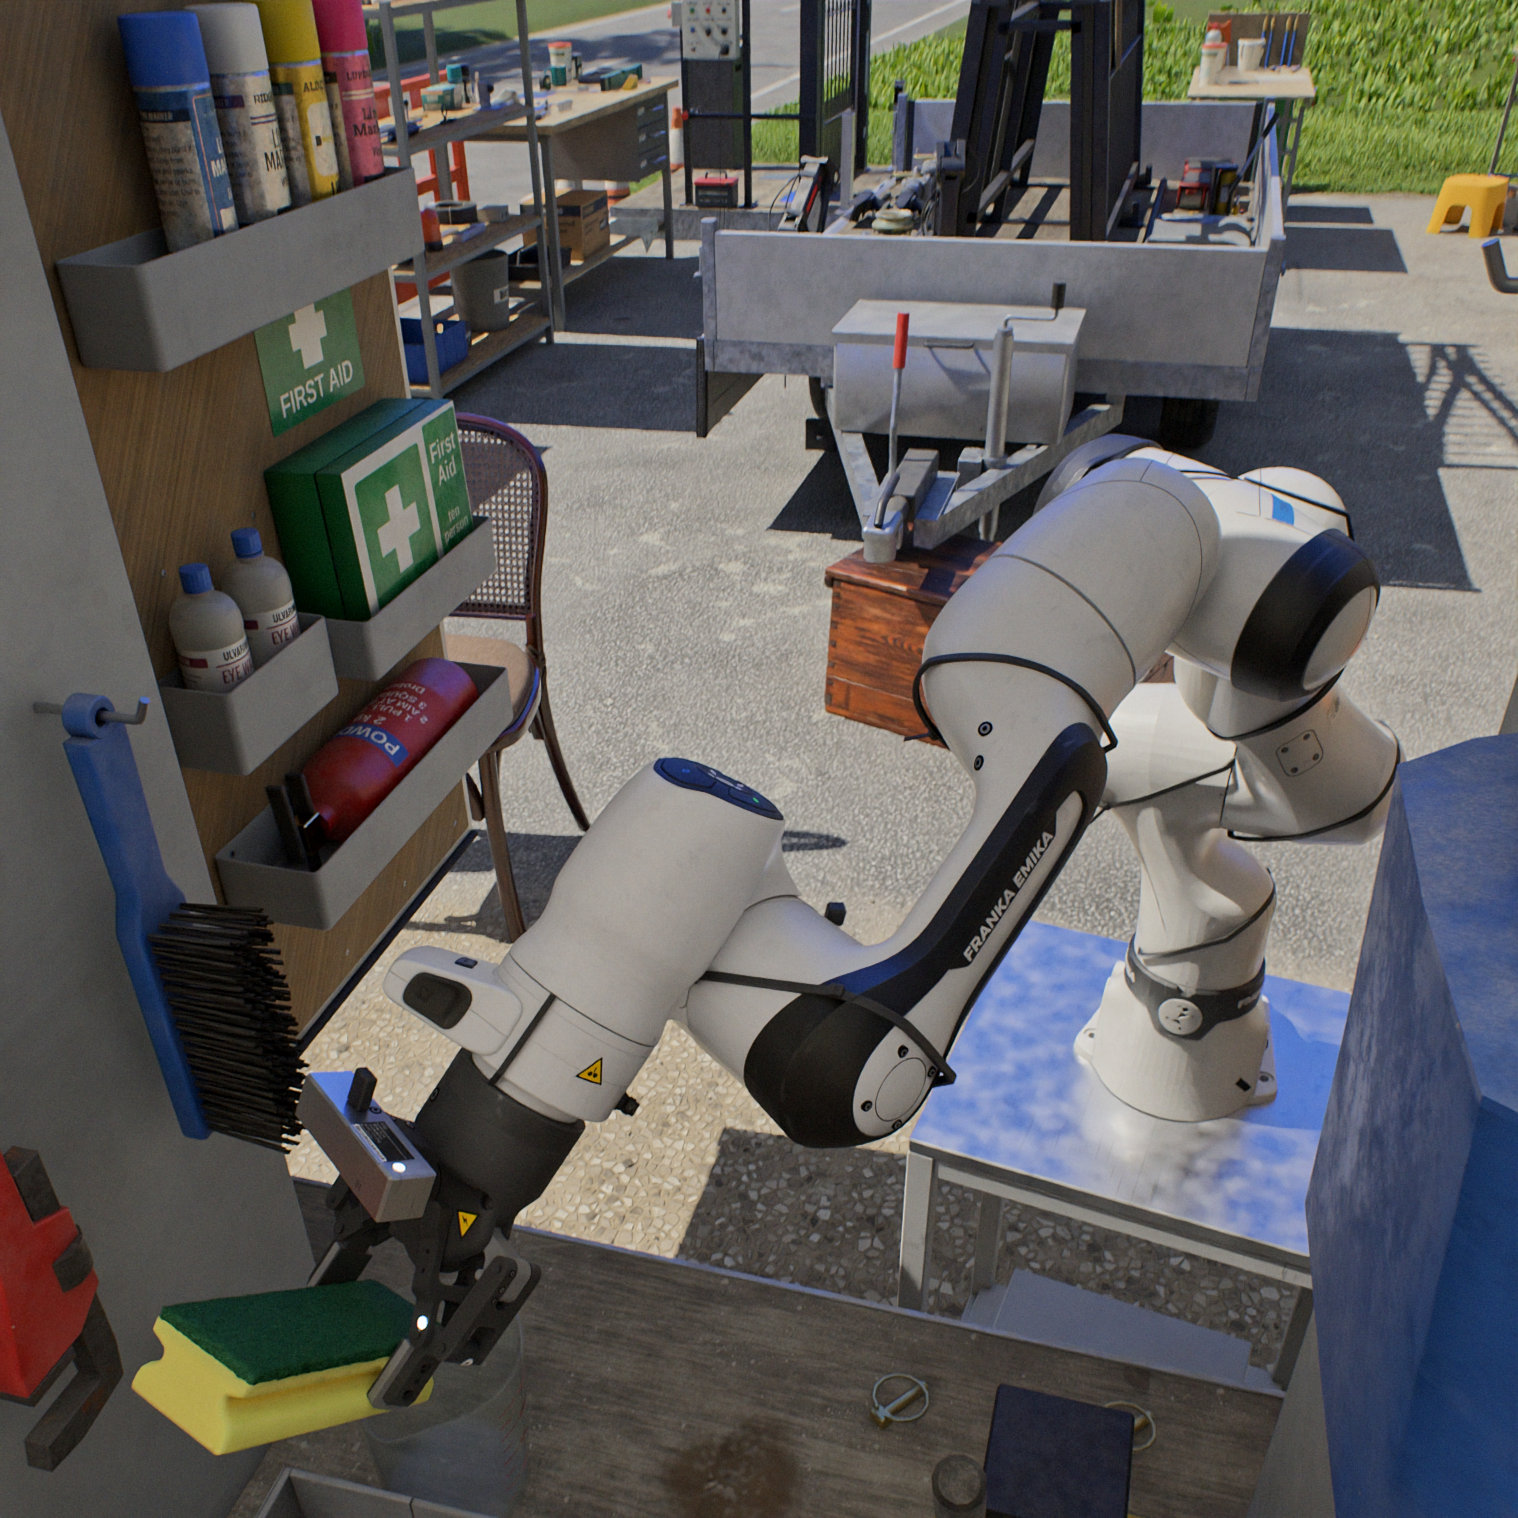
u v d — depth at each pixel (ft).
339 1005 6.045
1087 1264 7.235
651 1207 7.621
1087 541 2.538
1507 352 20.335
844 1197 7.644
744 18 25.972
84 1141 2.654
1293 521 2.768
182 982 2.654
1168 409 16.708
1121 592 2.521
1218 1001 4.132
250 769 4.691
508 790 11.180
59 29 3.836
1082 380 13.557
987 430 12.156
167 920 2.586
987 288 13.350
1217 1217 4.037
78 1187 2.657
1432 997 1.234
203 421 4.645
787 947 2.372
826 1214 7.550
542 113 21.385
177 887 2.602
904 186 19.962
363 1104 2.239
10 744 2.332
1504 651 12.693
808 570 14.581
